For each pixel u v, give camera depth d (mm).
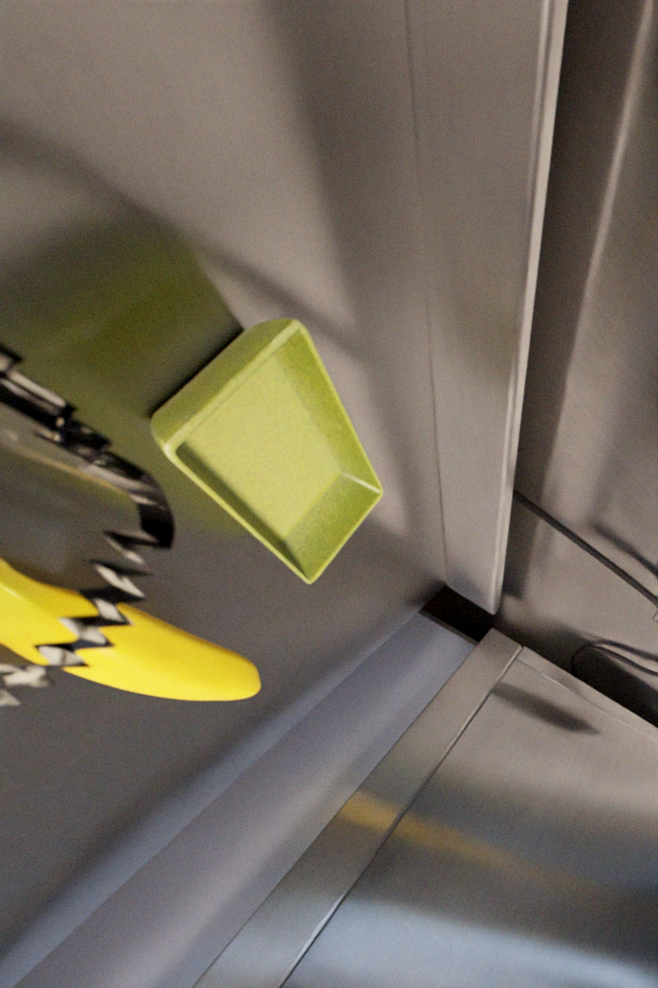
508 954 328
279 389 143
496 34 125
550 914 362
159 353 113
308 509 180
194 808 213
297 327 127
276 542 171
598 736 474
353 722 324
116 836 177
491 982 313
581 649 480
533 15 121
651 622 418
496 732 391
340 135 127
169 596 148
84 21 79
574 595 411
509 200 154
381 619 294
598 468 289
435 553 320
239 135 106
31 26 75
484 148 145
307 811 285
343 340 161
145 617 126
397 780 320
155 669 129
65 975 202
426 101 139
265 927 245
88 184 89
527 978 331
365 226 147
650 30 144
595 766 455
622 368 234
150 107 91
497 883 342
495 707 400
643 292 204
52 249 88
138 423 116
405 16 127
